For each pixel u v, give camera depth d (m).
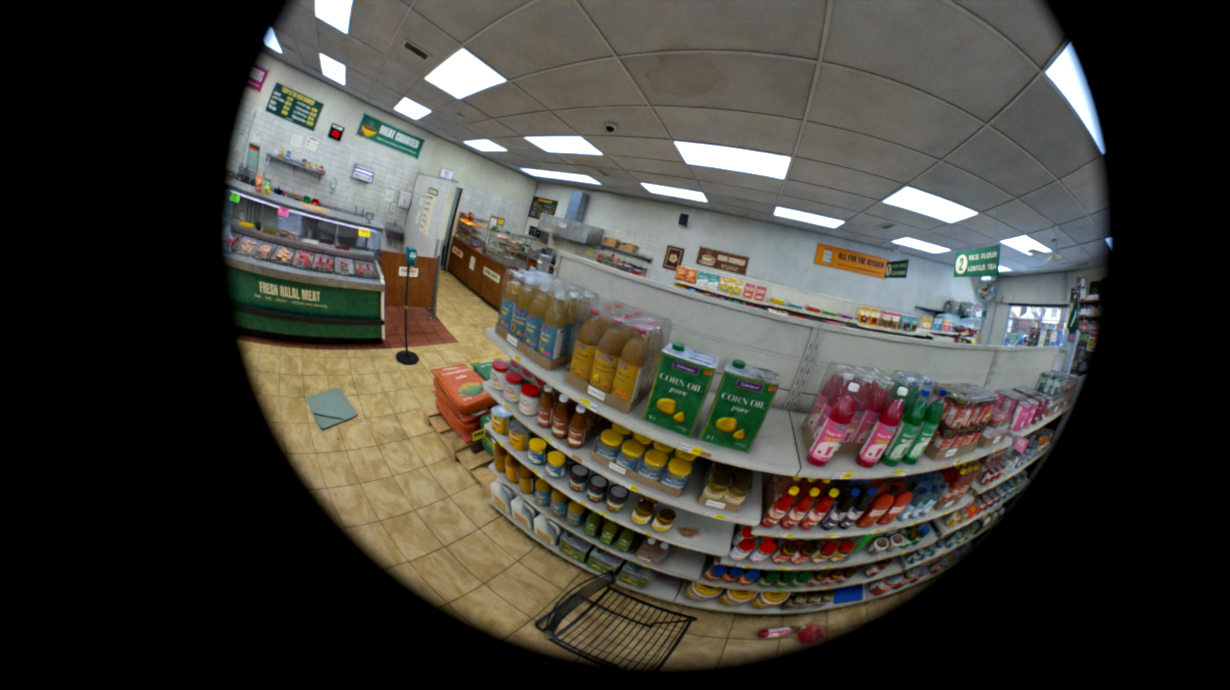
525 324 0.825
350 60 0.891
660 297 1.031
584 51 1.388
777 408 0.800
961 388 0.381
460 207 5.016
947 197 1.505
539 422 0.709
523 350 0.782
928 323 3.269
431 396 1.351
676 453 0.654
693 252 5.513
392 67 1.338
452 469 0.791
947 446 0.253
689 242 5.578
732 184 3.454
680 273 3.221
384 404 0.858
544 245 6.846
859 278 4.298
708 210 5.565
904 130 1.135
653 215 5.948
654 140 2.671
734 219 5.356
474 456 0.955
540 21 1.097
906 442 0.337
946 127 0.864
